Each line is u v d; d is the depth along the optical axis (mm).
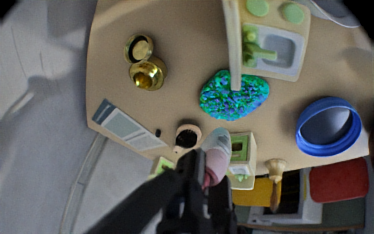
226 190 118
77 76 294
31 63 98
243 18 64
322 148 234
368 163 474
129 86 298
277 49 80
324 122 180
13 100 99
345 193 313
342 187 336
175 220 73
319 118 182
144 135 507
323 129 195
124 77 272
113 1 103
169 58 209
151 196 56
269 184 785
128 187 2367
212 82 214
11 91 84
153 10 124
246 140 319
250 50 78
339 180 360
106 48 199
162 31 160
